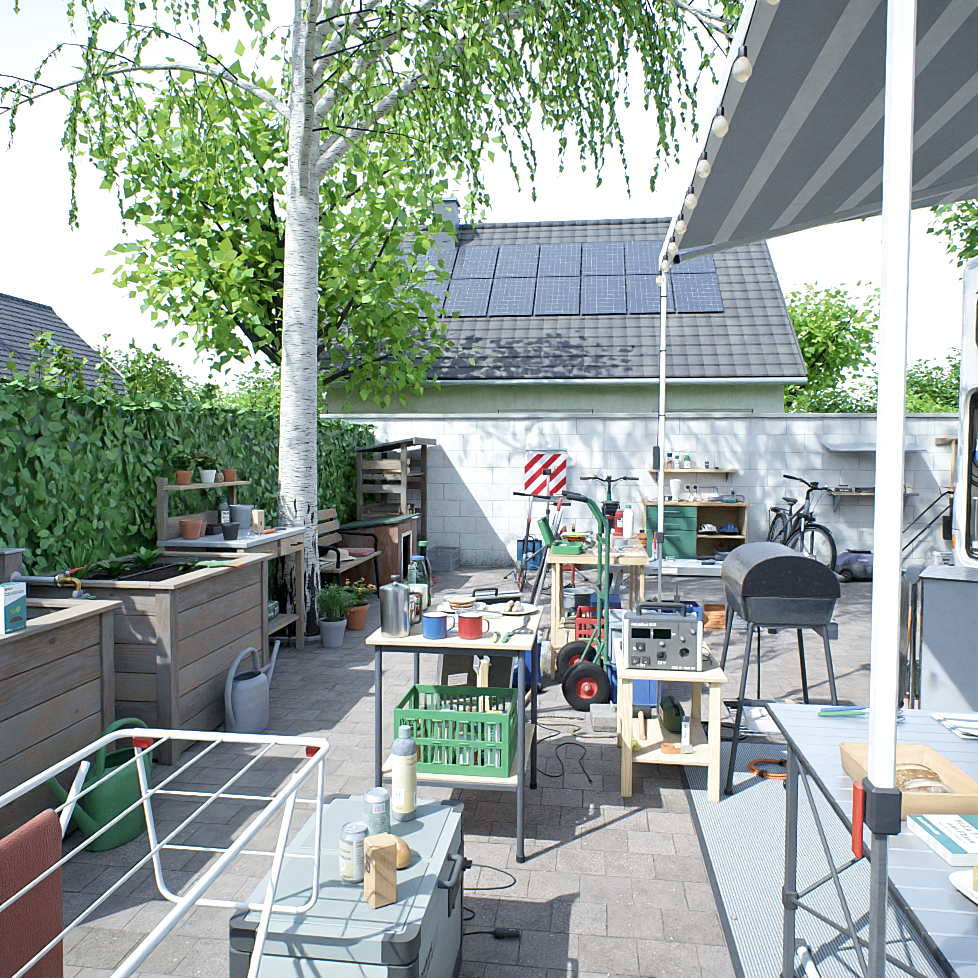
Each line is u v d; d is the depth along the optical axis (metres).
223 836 2.819
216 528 4.978
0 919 0.995
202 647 3.736
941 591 3.204
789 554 3.170
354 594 6.228
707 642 5.764
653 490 9.288
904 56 0.829
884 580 0.854
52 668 2.695
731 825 2.915
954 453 8.760
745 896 2.447
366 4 5.204
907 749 1.647
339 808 2.079
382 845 1.624
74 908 2.372
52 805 2.702
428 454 9.620
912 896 1.179
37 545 3.844
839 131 2.432
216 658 3.877
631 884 2.520
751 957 2.150
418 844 1.890
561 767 3.455
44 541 3.830
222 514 5.190
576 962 2.131
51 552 3.884
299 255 5.534
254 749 3.648
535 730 3.219
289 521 5.701
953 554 6.126
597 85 4.488
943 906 1.153
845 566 8.546
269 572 6.452
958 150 2.763
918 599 7.528
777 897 2.443
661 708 3.522
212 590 3.828
